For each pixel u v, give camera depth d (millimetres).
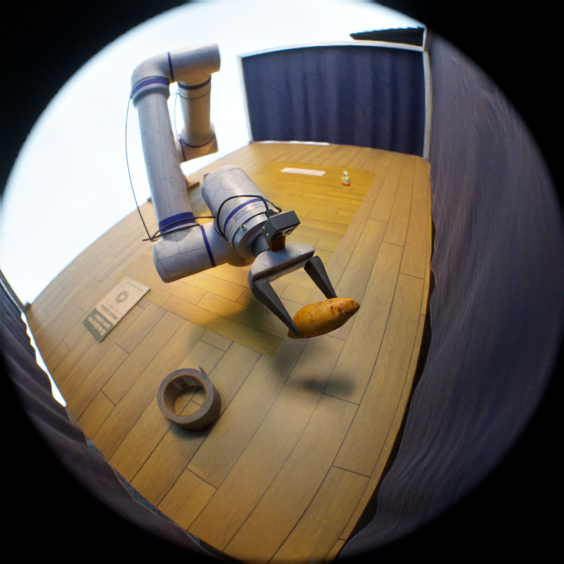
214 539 226
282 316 376
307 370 466
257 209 417
